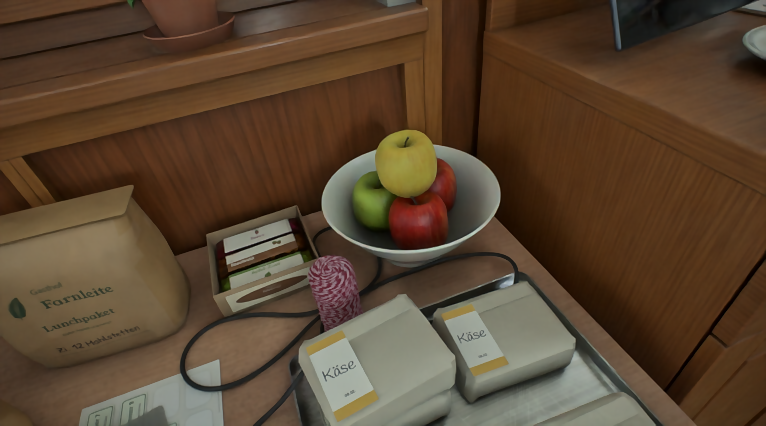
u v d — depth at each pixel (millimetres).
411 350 347
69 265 403
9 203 509
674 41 469
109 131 486
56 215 416
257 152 585
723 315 366
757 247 319
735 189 322
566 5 581
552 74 472
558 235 556
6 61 530
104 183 535
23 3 496
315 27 494
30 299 407
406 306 381
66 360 470
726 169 322
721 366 405
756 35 418
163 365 469
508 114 582
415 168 459
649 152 385
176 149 542
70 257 402
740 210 323
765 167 296
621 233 448
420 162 458
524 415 382
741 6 483
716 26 490
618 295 481
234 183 601
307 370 347
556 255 575
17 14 499
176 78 457
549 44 505
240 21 558
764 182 299
